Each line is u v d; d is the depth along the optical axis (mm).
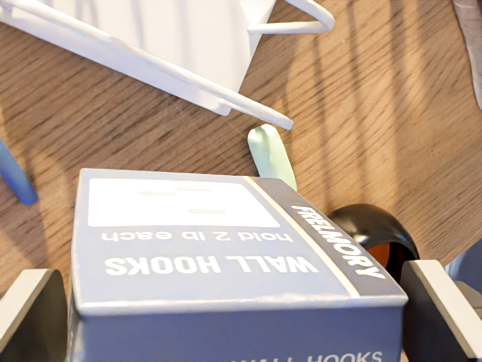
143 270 107
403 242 462
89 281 101
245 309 101
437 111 513
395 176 517
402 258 511
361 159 494
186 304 98
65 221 400
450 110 519
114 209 139
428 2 470
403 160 515
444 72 502
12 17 329
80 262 108
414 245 474
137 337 97
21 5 220
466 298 112
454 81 510
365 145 491
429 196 544
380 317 113
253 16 392
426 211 549
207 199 157
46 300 110
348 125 476
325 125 466
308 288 109
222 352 103
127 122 395
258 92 431
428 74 495
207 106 398
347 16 442
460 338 93
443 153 533
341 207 487
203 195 160
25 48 353
